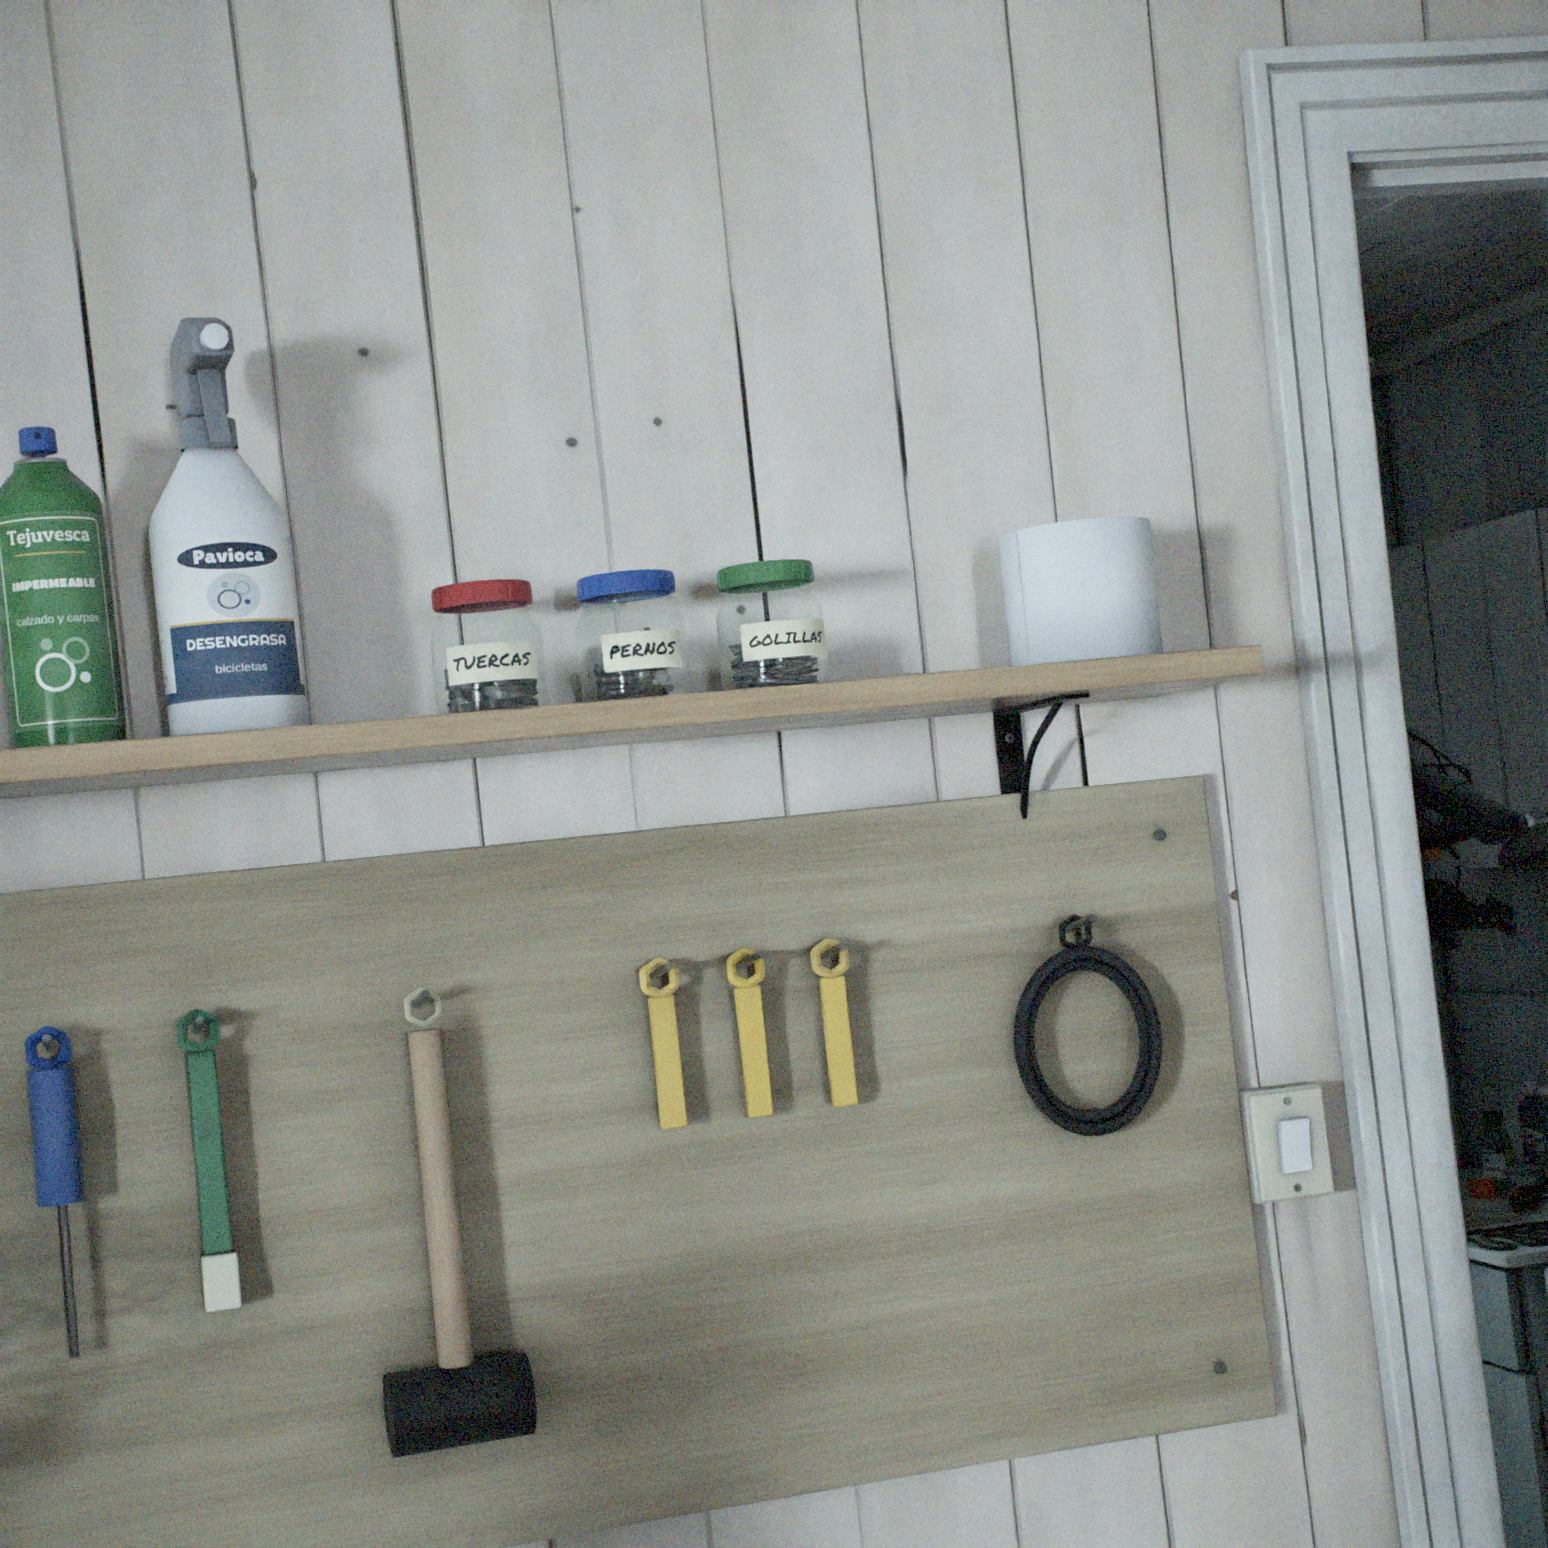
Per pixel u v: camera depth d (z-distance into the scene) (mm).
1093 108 1898
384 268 1758
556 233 1790
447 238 1770
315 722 1730
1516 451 4239
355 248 1754
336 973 1707
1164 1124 1853
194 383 1618
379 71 1764
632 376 1798
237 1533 1674
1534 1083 4264
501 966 1735
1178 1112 1856
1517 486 4245
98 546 1599
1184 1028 1861
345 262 1751
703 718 1623
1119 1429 1832
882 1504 1804
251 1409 1680
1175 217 1910
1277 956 1902
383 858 1719
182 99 1730
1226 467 1912
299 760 1573
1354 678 1912
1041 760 1863
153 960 1678
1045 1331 1822
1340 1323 1900
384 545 1748
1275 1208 1894
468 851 1734
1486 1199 4155
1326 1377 1895
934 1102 1809
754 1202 1772
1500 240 3752
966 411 1862
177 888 1684
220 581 1601
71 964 1665
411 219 1764
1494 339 4275
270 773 1688
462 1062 1725
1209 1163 1861
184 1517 1666
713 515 1809
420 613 1752
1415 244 3704
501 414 1773
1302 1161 1860
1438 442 4465
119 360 1710
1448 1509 1895
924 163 1863
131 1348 1663
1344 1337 1900
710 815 1797
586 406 1790
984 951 1825
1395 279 3935
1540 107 1974
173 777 1622
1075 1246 1831
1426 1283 1908
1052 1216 1828
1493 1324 3726
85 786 1625
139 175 1720
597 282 1795
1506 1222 3922
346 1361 1696
